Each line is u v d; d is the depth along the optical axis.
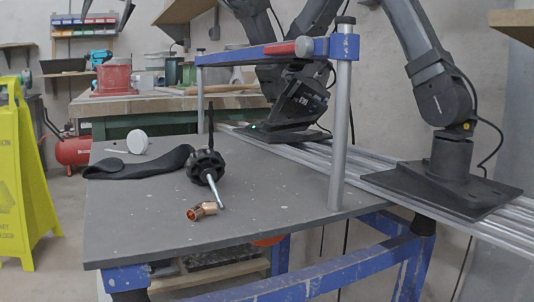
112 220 0.360
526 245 0.262
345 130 0.379
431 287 0.659
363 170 0.567
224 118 1.032
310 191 0.474
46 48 2.779
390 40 0.714
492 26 0.322
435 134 0.408
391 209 0.770
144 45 3.231
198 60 0.810
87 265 0.273
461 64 0.556
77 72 2.701
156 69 2.288
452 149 0.389
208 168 0.456
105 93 1.025
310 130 0.778
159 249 0.304
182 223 0.363
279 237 0.587
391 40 0.711
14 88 1.289
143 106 0.879
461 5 0.529
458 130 0.426
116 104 0.844
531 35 0.319
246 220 0.376
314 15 0.575
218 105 0.978
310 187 0.491
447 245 0.621
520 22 0.287
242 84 1.081
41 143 2.881
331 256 1.008
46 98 2.897
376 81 0.775
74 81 2.993
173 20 2.066
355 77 0.841
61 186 2.565
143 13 3.138
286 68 0.657
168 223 0.361
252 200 0.438
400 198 0.421
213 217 0.382
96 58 1.485
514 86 0.458
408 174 0.469
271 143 0.689
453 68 0.402
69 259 1.504
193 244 0.319
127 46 3.154
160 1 3.182
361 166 0.575
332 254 1.003
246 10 0.632
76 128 3.110
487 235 0.305
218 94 1.063
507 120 0.479
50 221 1.619
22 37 2.636
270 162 0.628
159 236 0.330
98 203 0.406
